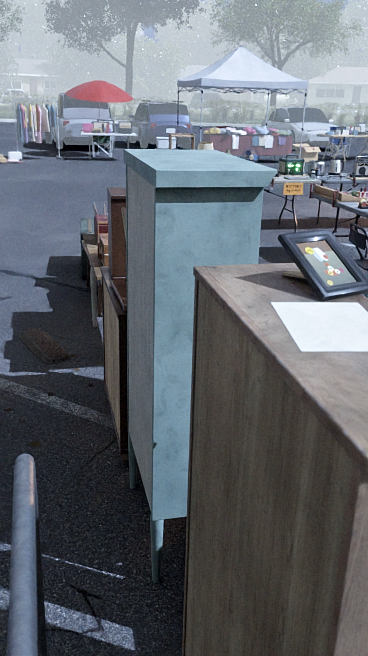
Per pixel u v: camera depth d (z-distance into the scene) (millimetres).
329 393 802
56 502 2805
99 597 2286
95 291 4810
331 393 802
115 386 3137
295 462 877
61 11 39792
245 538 1136
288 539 922
